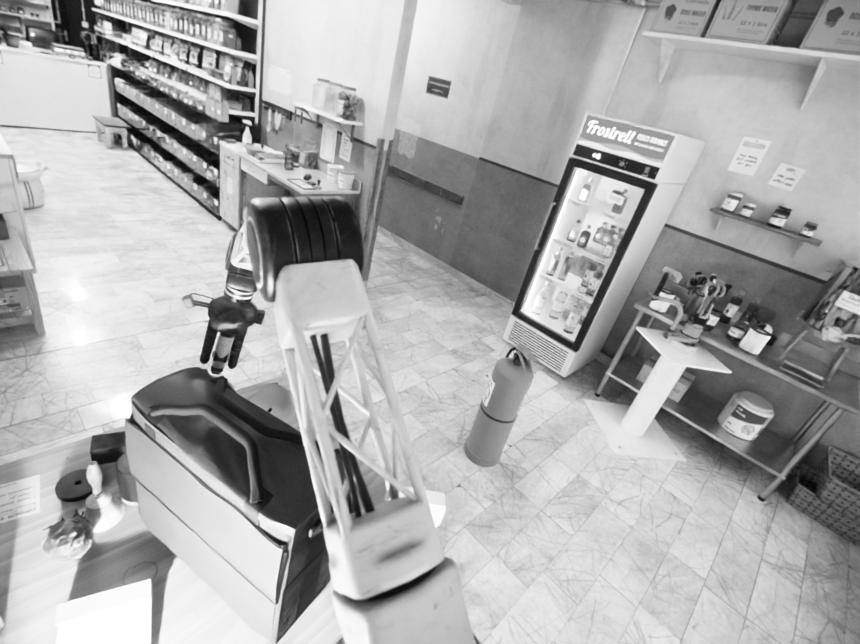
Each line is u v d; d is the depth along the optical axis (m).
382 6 2.991
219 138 4.336
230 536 0.721
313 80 3.688
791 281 2.733
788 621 1.969
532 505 2.223
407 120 4.692
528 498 2.258
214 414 0.743
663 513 2.372
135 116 5.845
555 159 3.636
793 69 2.532
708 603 1.960
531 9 3.521
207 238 4.156
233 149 4.010
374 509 0.431
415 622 0.364
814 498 2.553
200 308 3.108
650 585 1.974
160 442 0.764
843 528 2.499
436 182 4.585
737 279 2.926
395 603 0.359
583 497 2.346
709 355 2.646
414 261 4.812
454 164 4.374
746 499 2.617
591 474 2.512
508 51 3.731
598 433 2.859
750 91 2.685
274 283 0.448
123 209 4.318
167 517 0.846
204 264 3.692
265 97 4.269
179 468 0.747
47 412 2.078
